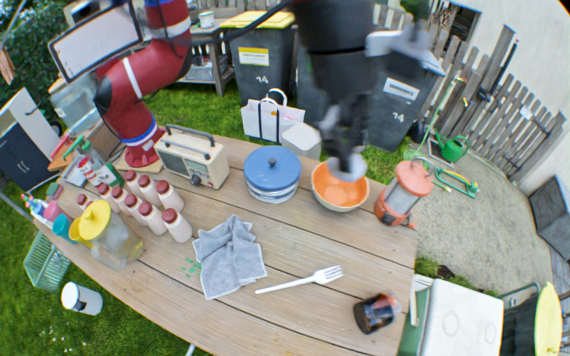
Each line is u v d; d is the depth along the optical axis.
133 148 0.674
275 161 0.603
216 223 0.637
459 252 1.384
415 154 1.768
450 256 1.374
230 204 0.664
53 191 0.683
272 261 0.589
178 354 1.160
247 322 0.526
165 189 0.563
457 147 1.608
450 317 0.565
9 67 0.540
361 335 0.505
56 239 0.623
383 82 1.224
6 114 0.919
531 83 1.069
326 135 0.226
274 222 0.635
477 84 1.128
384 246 0.601
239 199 0.668
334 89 0.198
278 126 1.618
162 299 0.547
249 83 1.667
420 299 0.687
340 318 0.526
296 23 0.153
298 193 0.675
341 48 0.155
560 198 1.003
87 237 0.413
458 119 1.651
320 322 0.523
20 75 1.274
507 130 1.309
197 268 0.583
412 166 0.468
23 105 0.952
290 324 0.523
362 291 0.551
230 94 2.131
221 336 0.512
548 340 0.343
